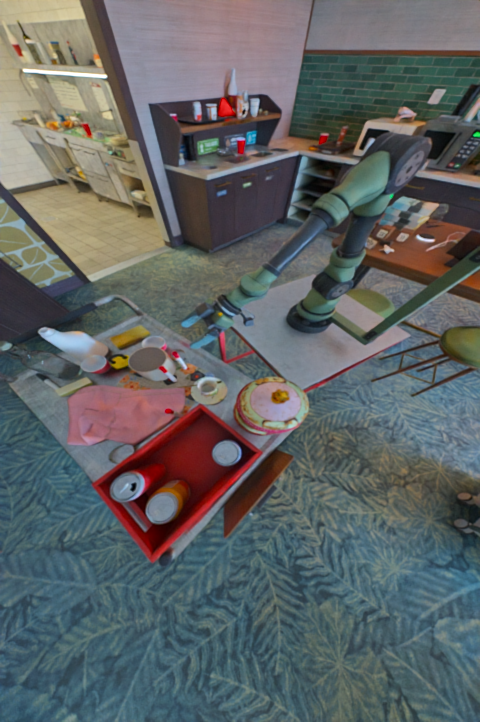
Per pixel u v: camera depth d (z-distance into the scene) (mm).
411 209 1165
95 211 3308
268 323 792
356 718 792
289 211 2947
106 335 749
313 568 1023
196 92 1753
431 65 1753
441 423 1435
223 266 2478
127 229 2978
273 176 2340
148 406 590
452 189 1884
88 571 1011
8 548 1055
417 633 911
